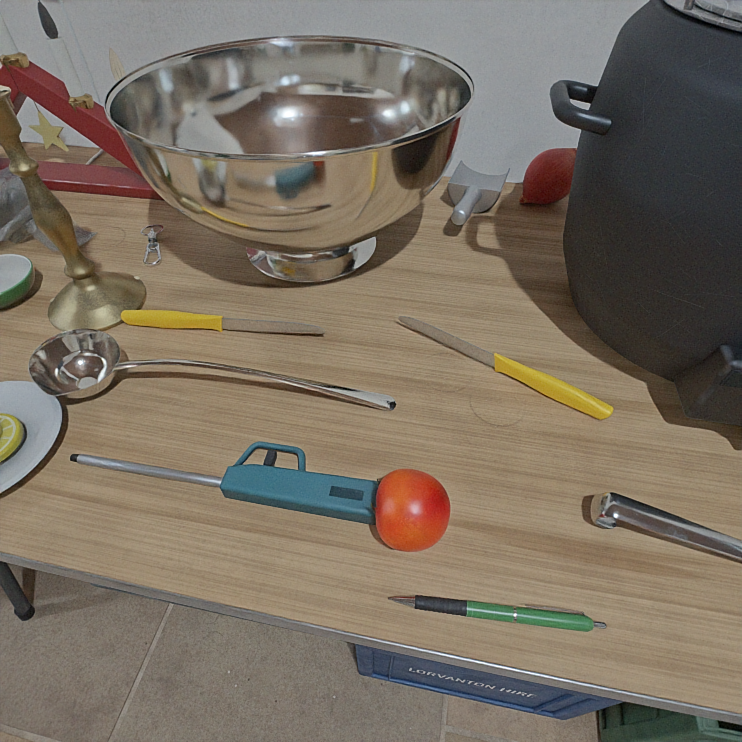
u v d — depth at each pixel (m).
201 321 0.476
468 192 0.615
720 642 0.293
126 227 0.628
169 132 0.532
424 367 0.454
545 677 0.281
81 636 0.955
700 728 0.578
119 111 0.448
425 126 0.558
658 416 0.414
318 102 0.617
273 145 0.617
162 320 0.479
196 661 0.927
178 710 0.872
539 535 0.341
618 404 0.423
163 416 0.414
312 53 0.586
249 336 0.483
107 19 0.716
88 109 0.615
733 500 0.359
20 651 0.935
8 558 0.334
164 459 0.384
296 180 0.357
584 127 0.349
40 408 0.405
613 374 0.447
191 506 0.356
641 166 0.321
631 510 0.325
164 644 0.947
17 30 0.753
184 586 0.317
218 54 0.555
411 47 0.542
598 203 0.371
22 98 0.633
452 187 0.636
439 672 0.772
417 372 0.449
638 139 0.319
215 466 0.380
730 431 0.402
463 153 0.765
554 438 0.398
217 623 0.974
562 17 0.610
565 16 0.608
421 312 0.509
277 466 0.380
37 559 0.329
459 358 0.462
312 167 0.350
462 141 0.751
